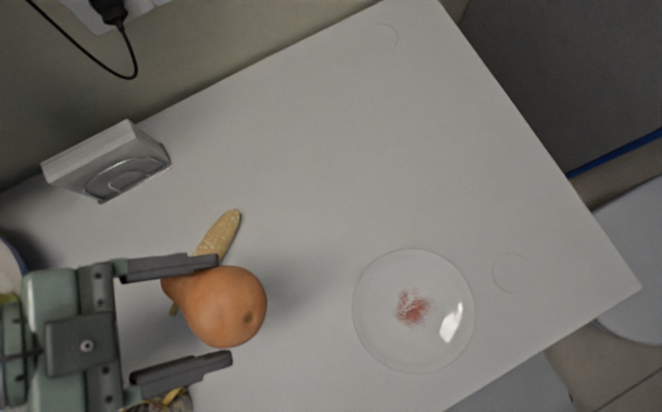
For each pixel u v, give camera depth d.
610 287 0.643
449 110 0.716
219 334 0.295
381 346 0.622
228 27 0.642
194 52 0.654
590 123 0.810
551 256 0.656
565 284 0.646
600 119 0.781
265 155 0.706
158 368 0.291
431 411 0.610
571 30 0.738
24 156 0.668
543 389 0.866
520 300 0.642
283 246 0.671
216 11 0.598
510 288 0.647
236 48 0.699
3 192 0.704
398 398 0.615
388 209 0.680
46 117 0.614
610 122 0.763
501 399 0.866
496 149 0.698
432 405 0.612
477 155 0.696
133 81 0.642
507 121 0.709
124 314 0.653
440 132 0.707
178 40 0.612
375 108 0.720
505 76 0.984
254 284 0.314
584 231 0.664
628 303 0.920
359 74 0.735
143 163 0.658
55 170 0.574
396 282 0.647
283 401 0.619
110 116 0.690
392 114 0.717
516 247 0.661
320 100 0.726
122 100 0.669
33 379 0.222
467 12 0.992
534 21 0.809
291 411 0.615
